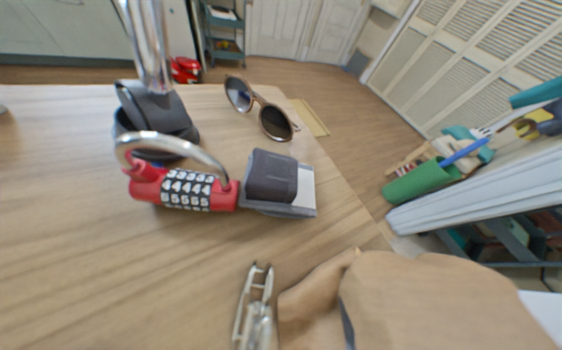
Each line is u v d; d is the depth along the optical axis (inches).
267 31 78.01
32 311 3.16
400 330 2.75
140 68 3.58
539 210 27.11
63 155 4.96
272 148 7.68
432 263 3.74
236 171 6.44
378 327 2.99
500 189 25.60
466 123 71.62
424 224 37.76
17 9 33.93
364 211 7.11
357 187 51.13
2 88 5.61
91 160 5.12
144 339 3.39
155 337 3.45
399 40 84.60
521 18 52.52
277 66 85.61
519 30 53.24
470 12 61.62
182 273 4.21
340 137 64.07
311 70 95.78
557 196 21.08
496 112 62.94
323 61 107.07
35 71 41.95
